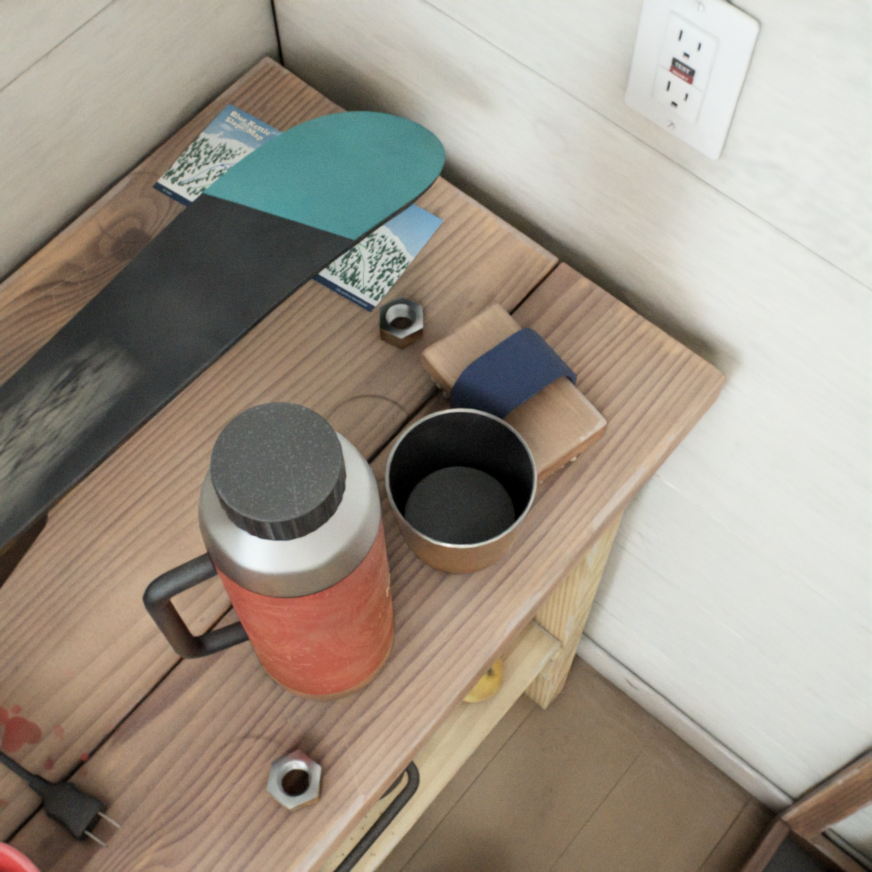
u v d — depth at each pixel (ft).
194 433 2.862
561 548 2.744
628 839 5.207
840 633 3.694
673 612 4.475
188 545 2.748
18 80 2.741
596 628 5.184
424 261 3.054
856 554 3.299
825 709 4.178
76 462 2.353
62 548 2.746
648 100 2.515
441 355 2.811
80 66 2.866
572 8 2.504
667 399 2.896
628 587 4.598
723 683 4.647
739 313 2.869
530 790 5.291
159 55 3.061
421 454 2.711
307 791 2.476
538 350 2.730
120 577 2.718
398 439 2.592
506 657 4.510
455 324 2.981
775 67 2.248
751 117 2.382
